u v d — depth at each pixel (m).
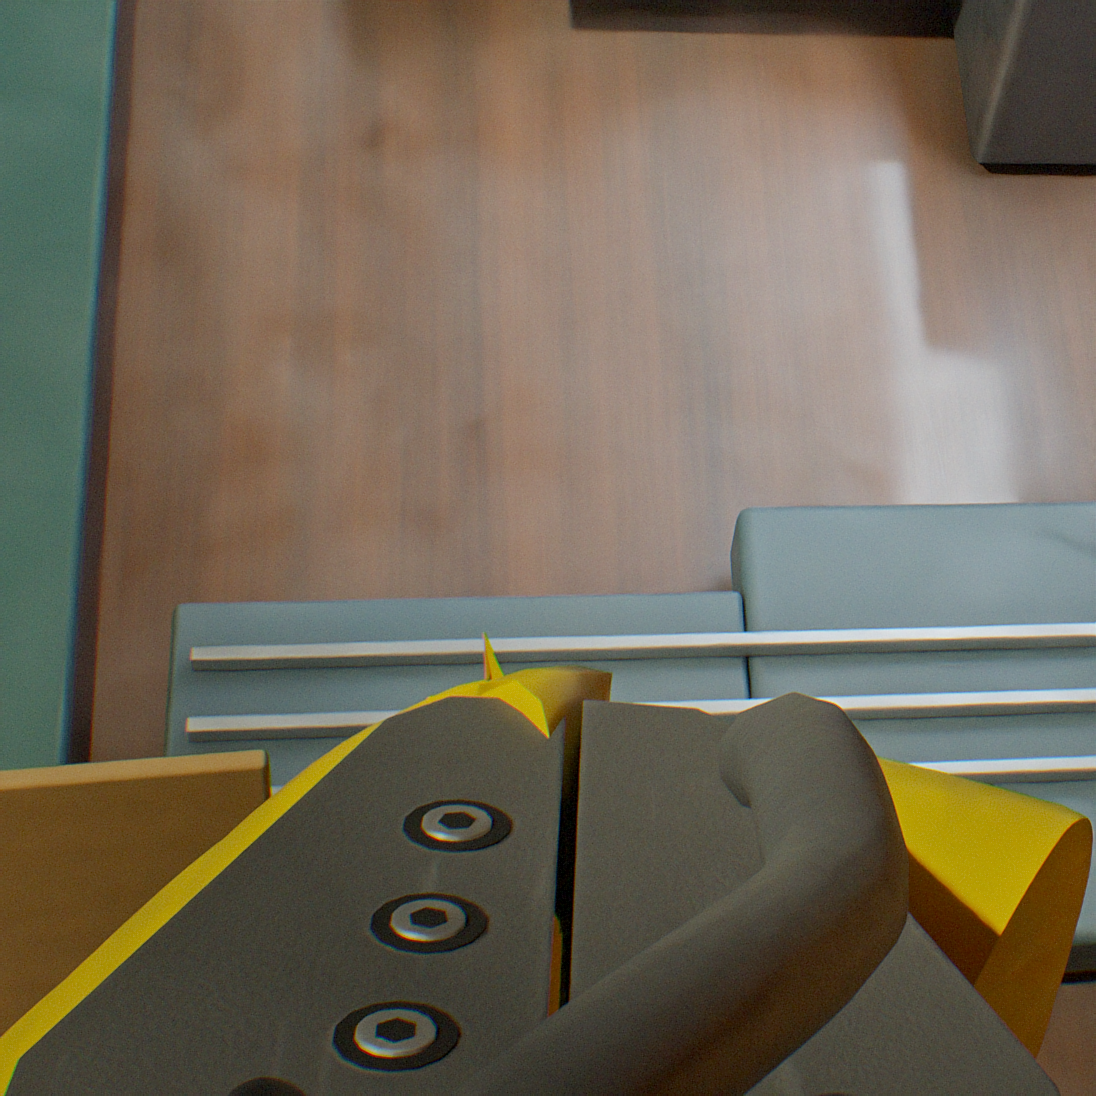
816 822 0.072
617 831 0.211
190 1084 0.172
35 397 0.672
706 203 0.758
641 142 0.767
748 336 0.734
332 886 0.198
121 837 0.387
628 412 0.713
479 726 0.226
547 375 0.715
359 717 0.610
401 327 0.715
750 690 0.641
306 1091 0.173
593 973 0.190
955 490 0.717
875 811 0.073
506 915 0.196
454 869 0.202
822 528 0.668
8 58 0.731
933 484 0.717
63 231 0.702
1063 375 0.746
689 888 0.204
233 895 0.195
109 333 0.698
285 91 0.754
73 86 0.729
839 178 0.772
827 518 0.670
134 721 0.637
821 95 0.789
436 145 0.753
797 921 0.064
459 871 0.202
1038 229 0.775
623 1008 0.058
